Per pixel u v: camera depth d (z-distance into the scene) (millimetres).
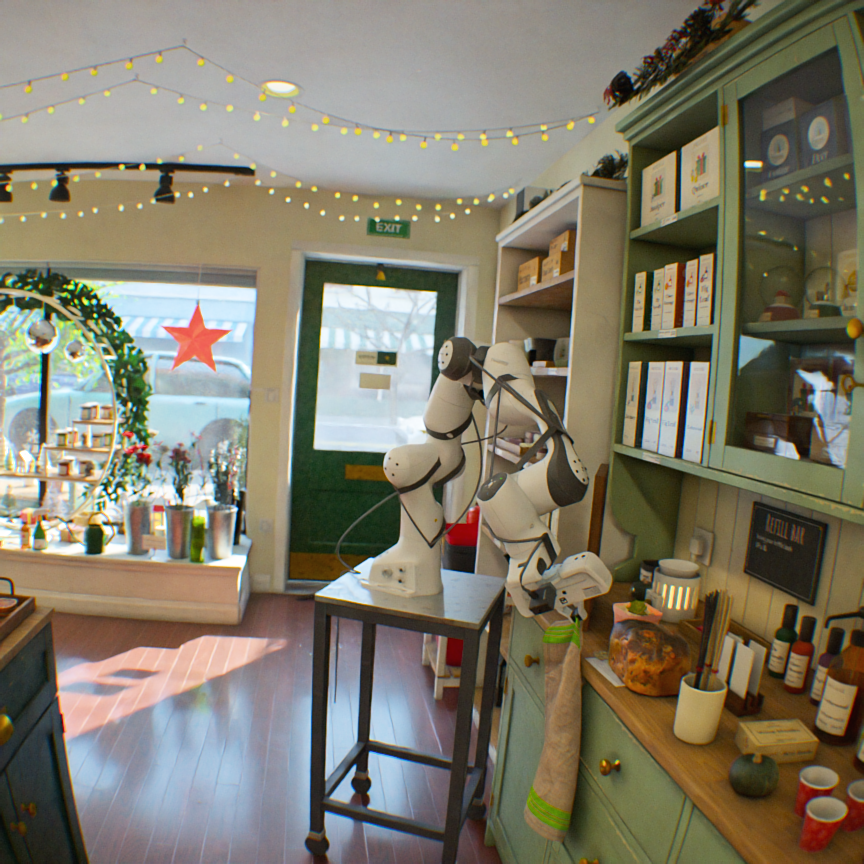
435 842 1797
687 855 798
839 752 835
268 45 1955
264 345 3819
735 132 1171
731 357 1201
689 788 801
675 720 939
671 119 1433
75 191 3554
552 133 2618
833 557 1148
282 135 2851
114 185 3590
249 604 3709
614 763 1059
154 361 7997
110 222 3609
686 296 1425
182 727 2311
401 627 1567
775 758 828
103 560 3241
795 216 1239
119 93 2309
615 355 1765
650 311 1614
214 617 3366
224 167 3340
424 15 1735
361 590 1687
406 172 3347
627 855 969
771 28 989
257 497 3892
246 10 1714
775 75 1021
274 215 3757
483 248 3964
